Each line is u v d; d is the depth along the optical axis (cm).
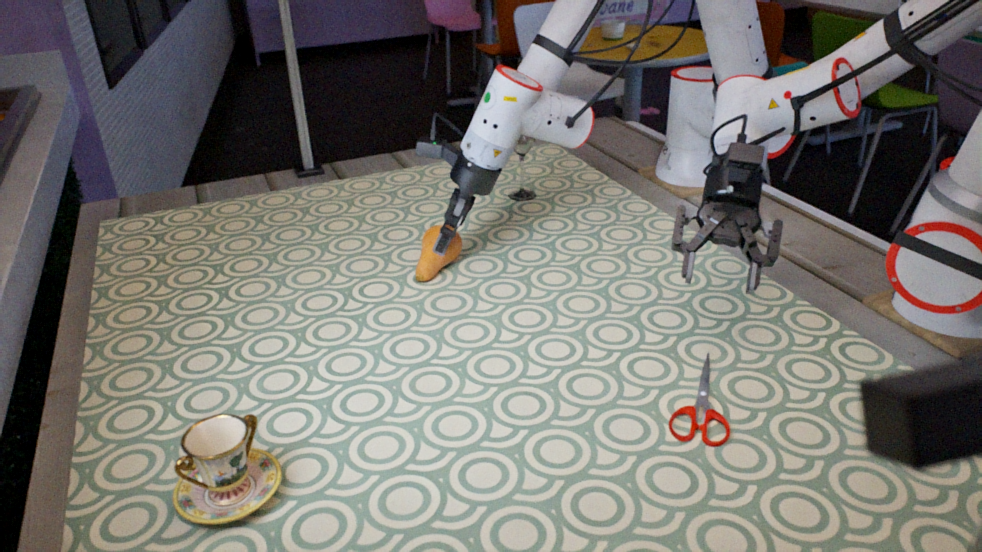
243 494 80.2
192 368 103.0
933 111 320.8
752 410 90.9
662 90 514.0
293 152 426.8
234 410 94.5
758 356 100.7
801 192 349.3
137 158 274.0
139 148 278.7
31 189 147.4
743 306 112.0
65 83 222.8
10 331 110.2
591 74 377.2
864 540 73.1
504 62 605.4
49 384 101.1
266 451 87.6
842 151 395.6
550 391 95.6
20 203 141.1
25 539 77.2
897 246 89.3
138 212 152.9
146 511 79.9
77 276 128.8
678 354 101.8
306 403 95.3
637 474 82.1
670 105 149.9
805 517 75.9
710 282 118.8
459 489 81.1
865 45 98.6
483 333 108.1
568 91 352.4
